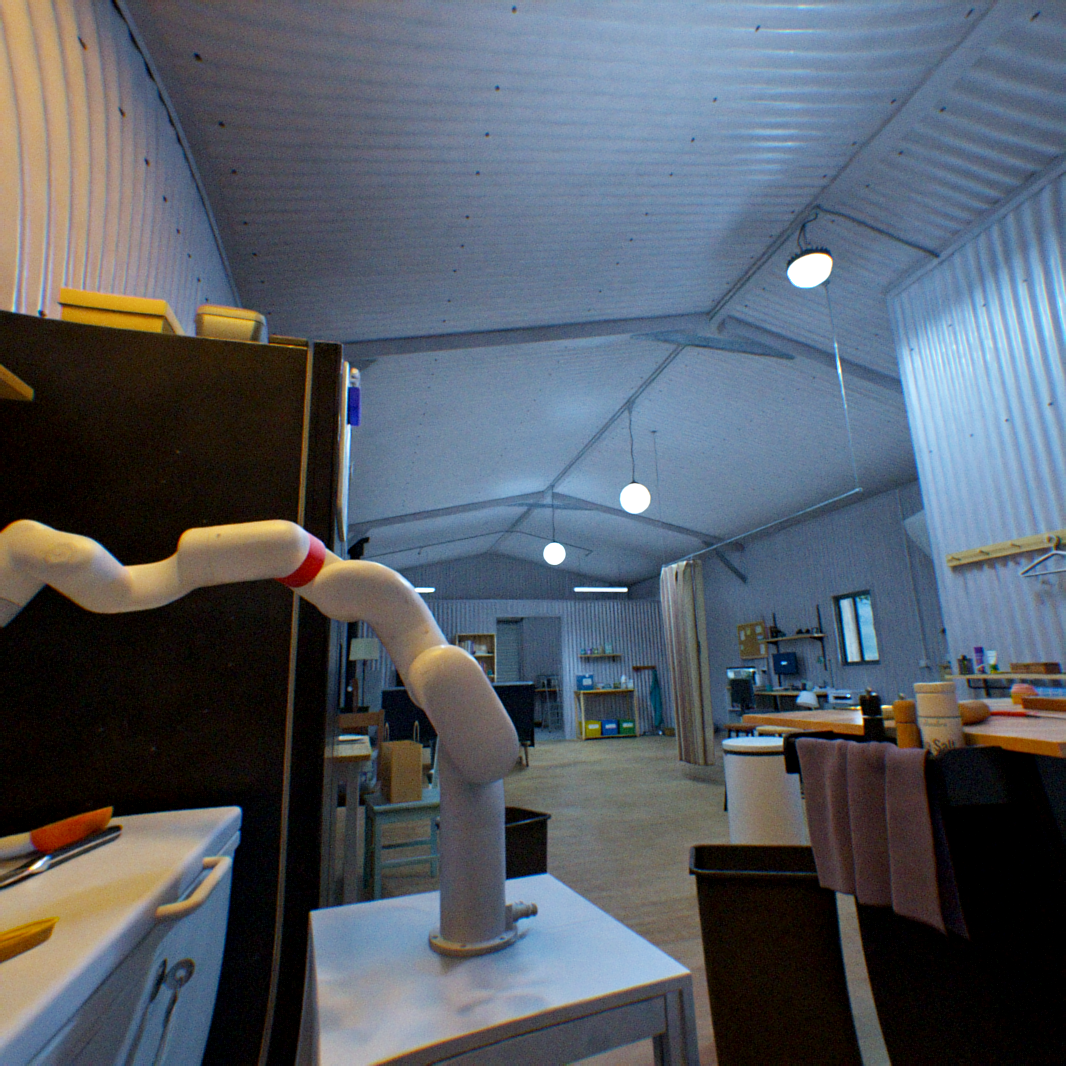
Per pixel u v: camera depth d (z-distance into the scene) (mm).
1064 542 3333
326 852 1333
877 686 7663
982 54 3152
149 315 1322
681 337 4988
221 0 2074
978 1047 1123
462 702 825
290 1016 1070
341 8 2130
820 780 1251
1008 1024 1076
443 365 4817
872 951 1294
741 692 8772
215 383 1273
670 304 4798
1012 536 3623
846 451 6888
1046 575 3435
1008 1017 1074
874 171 3669
